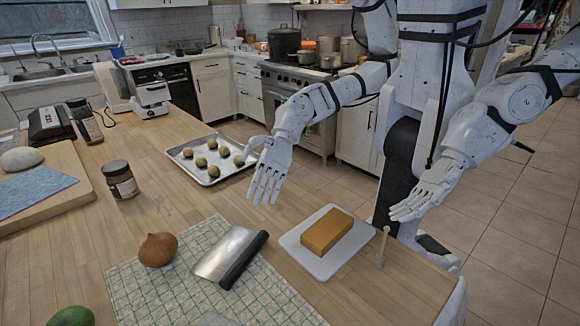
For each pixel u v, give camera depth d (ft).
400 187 2.530
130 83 4.162
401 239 2.770
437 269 1.784
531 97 1.569
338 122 7.640
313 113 2.223
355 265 1.833
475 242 5.665
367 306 1.585
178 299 1.649
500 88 1.683
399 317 1.524
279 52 8.034
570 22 13.421
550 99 1.576
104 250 2.023
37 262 1.947
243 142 10.137
